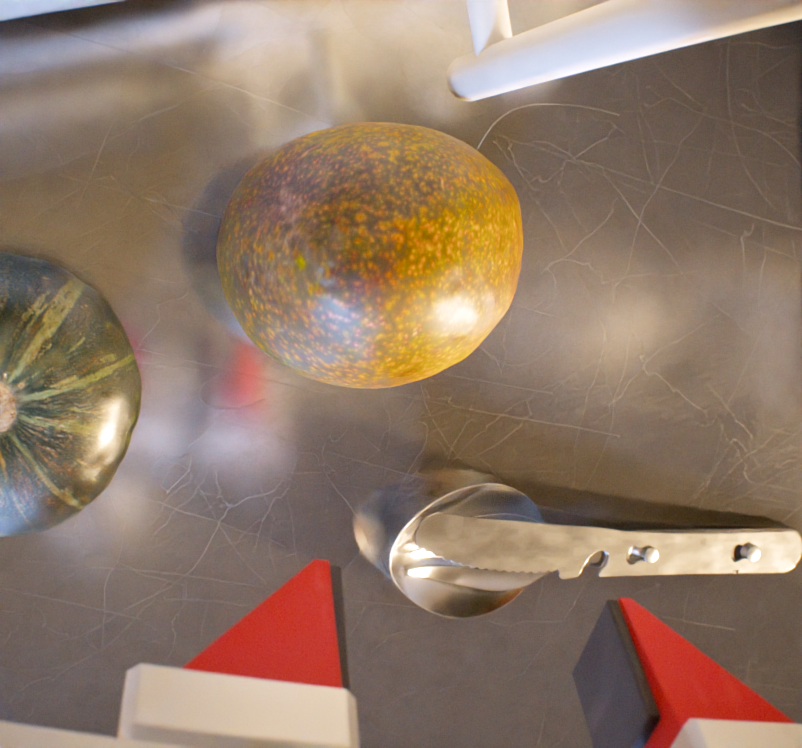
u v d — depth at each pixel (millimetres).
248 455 322
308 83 310
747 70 359
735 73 357
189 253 307
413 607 347
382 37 315
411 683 352
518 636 362
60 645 311
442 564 341
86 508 308
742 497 385
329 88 313
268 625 137
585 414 357
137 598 317
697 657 154
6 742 97
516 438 350
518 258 289
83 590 311
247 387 318
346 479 333
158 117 298
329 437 329
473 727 362
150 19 292
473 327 269
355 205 246
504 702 365
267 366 320
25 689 309
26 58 283
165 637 322
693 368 369
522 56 221
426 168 255
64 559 308
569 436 357
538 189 339
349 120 316
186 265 307
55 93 287
